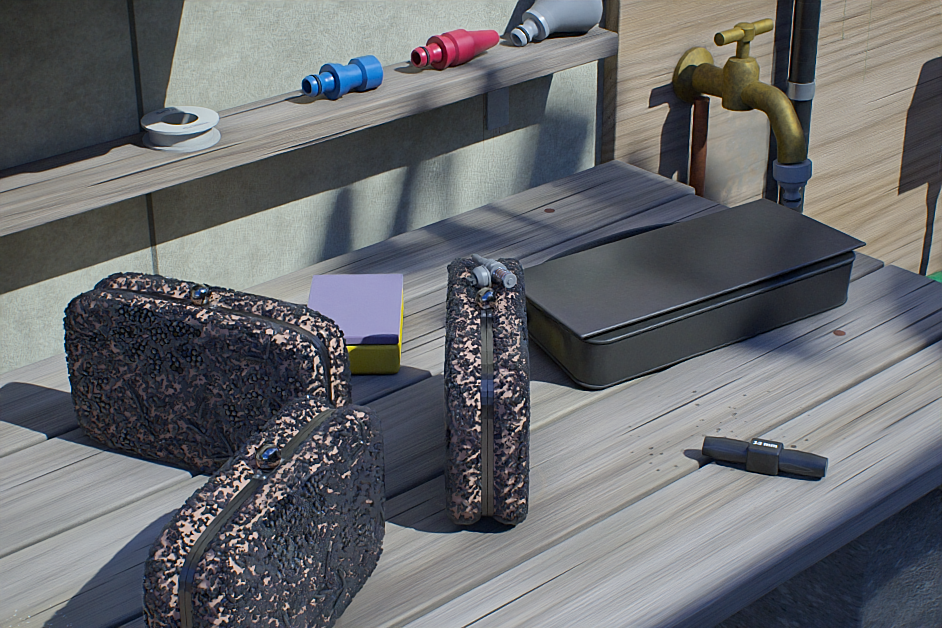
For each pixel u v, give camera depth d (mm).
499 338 952
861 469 1029
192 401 1002
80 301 1010
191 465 1027
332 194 1336
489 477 944
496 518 959
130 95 1179
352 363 1133
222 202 1265
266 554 790
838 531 979
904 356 1168
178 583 771
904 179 1874
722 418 1084
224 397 992
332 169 1328
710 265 1184
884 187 1852
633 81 1508
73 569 935
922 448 1051
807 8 1601
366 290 1189
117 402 1029
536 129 1471
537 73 1353
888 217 1878
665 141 1567
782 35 1635
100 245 1203
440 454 1045
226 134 1186
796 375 1136
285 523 805
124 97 1176
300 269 1339
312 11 1263
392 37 1325
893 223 1889
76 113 1155
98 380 1028
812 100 1650
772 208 1273
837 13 1685
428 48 1300
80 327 1016
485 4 1381
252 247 1299
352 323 1142
